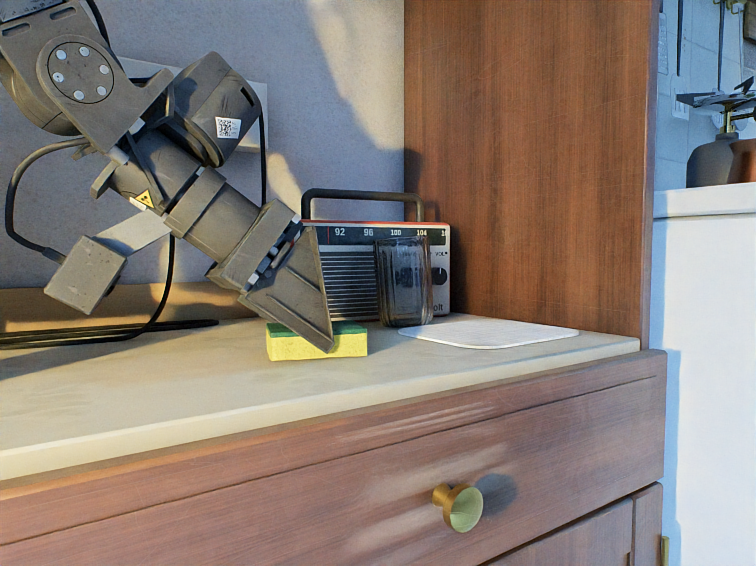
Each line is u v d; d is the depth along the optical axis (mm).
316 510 304
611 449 473
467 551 378
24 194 567
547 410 418
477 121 705
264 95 669
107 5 601
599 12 553
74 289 353
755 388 545
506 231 671
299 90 740
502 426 390
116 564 245
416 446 344
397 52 831
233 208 403
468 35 712
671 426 617
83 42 333
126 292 617
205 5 662
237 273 382
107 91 343
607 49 548
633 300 536
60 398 320
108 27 603
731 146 715
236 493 276
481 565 395
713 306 574
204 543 268
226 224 399
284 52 725
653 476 520
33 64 324
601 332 567
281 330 430
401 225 664
